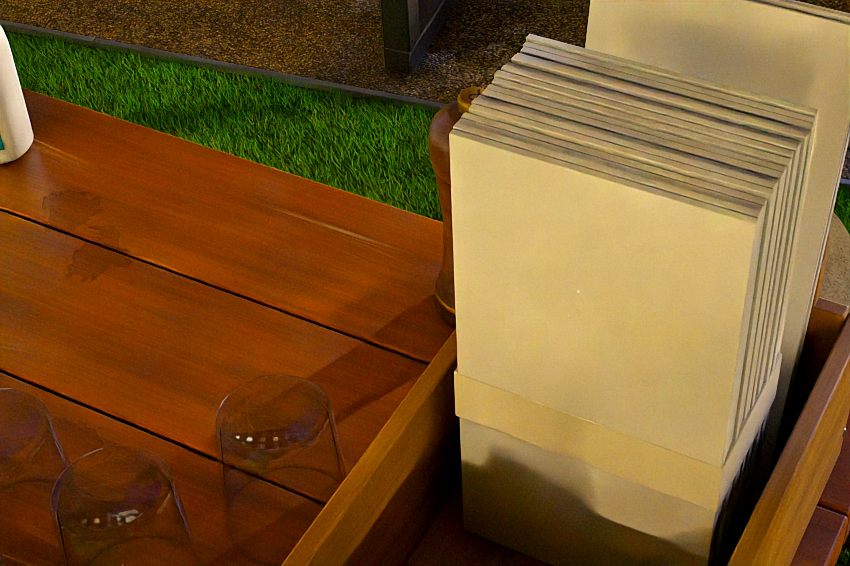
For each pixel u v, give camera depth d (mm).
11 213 1170
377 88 2569
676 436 766
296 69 2619
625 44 834
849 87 784
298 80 2592
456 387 827
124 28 2733
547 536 874
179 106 2549
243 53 2660
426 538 908
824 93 792
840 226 2158
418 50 2591
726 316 698
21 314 1083
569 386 782
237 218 1151
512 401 812
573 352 764
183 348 1052
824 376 846
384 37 2551
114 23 2746
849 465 953
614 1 825
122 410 1011
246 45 2678
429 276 1096
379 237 1129
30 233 1147
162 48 2681
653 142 701
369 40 2675
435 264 1105
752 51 801
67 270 1115
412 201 2365
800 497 843
